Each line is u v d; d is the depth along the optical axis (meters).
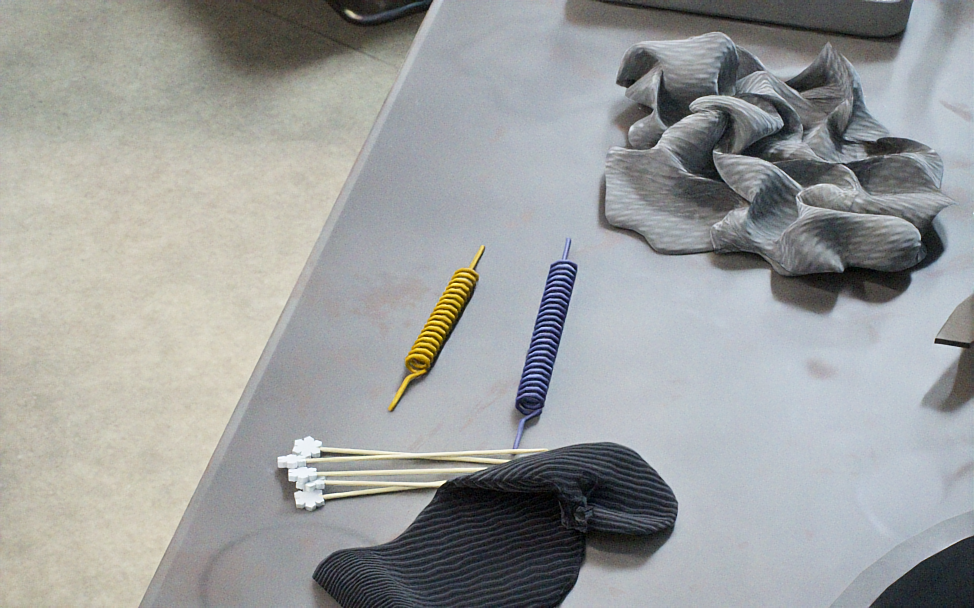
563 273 1.279
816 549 1.159
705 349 1.256
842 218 1.282
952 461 1.201
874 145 1.369
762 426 1.217
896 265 1.280
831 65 1.381
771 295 1.285
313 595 1.138
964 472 1.195
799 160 1.330
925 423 1.219
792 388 1.236
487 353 1.253
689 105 1.378
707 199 1.335
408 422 1.218
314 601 1.135
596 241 1.315
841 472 1.195
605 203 1.324
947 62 1.429
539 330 1.249
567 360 1.250
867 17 1.432
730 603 1.135
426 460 1.199
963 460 1.201
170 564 1.151
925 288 1.290
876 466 1.198
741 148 1.331
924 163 1.331
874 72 1.422
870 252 1.283
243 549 1.158
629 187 1.337
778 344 1.259
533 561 1.147
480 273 1.297
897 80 1.416
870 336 1.264
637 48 1.384
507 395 1.232
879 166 1.336
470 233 1.319
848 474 1.194
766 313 1.275
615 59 1.429
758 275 1.296
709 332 1.265
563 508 1.150
